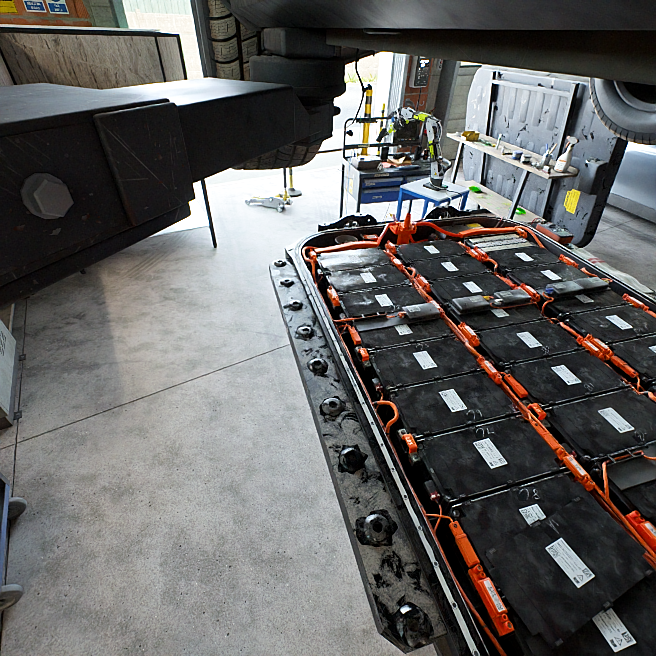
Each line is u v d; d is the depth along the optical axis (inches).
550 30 5.94
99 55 128.77
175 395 86.47
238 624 53.59
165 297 117.67
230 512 65.87
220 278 127.38
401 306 57.32
